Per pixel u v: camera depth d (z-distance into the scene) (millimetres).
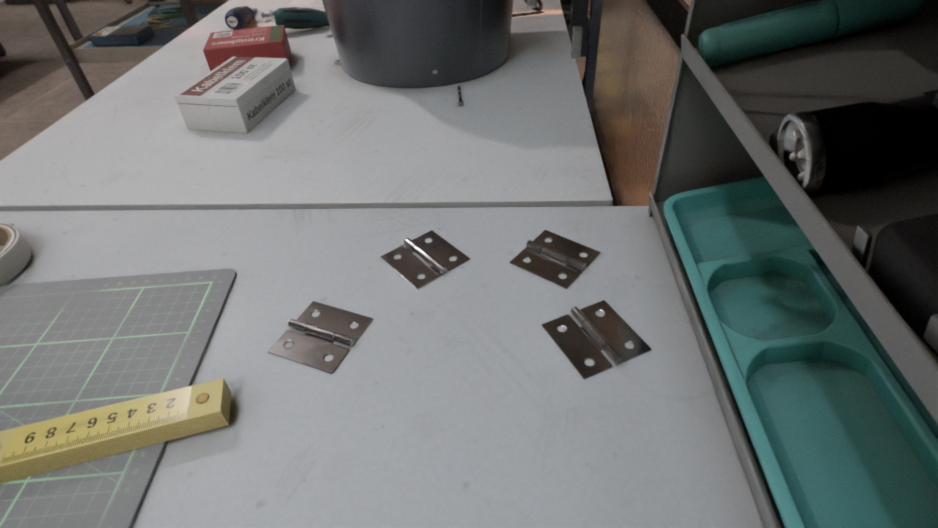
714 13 345
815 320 312
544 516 262
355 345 351
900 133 198
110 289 401
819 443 261
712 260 369
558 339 346
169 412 298
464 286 390
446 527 260
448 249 422
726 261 345
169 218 474
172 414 296
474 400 315
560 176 498
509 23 698
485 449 290
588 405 309
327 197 489
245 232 453
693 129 396
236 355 350
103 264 429
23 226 475
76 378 338
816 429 266
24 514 272
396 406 314
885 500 236
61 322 376
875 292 168
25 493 281
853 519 234
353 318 369
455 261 410
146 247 443
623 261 403
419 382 326
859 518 233
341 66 741
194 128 605
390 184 501
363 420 308
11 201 508
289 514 268
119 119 639
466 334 354
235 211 478
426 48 634
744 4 341
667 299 371
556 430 297
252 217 470
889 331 164
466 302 377
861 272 175
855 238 180
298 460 291
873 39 304
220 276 407
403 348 348
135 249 442
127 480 284
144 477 284
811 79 290
